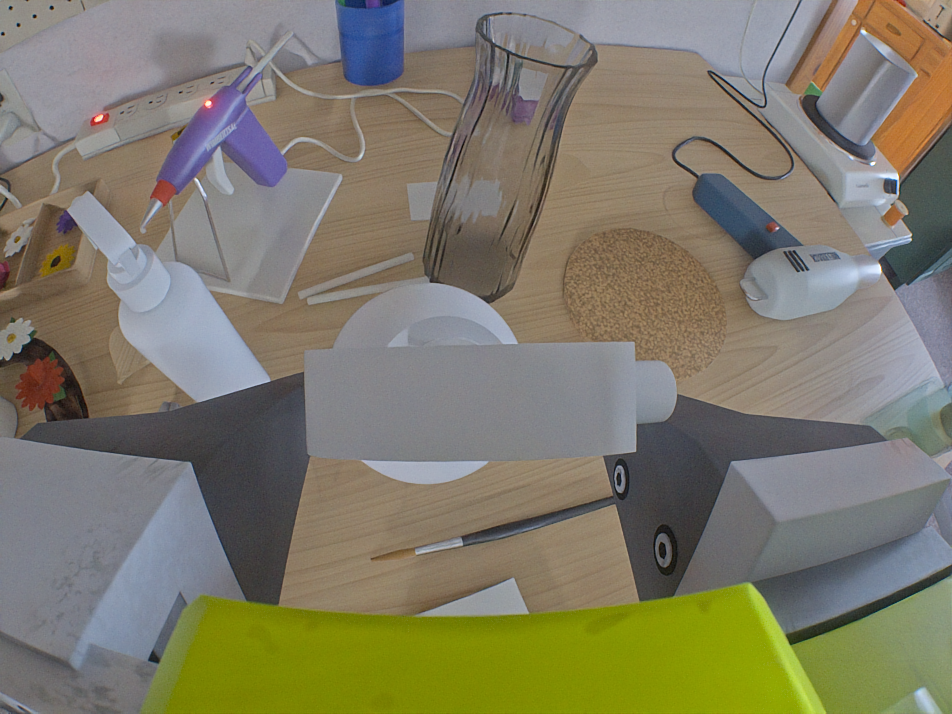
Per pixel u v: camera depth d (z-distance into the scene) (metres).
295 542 0.279
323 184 0.409
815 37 0.653
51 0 0.276
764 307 0.369
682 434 0.063
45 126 0.416
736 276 0.416
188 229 0.375
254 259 0.365
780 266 0.348
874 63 0.425
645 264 0.399
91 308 0.338
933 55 1.288
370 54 0.459
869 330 0.410
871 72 0.437
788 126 0.586
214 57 0.467
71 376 0.284
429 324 0.085
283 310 0.354
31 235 0.339
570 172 0.454
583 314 0.368
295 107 0.475
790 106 0.577
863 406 0.364
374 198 0.415
